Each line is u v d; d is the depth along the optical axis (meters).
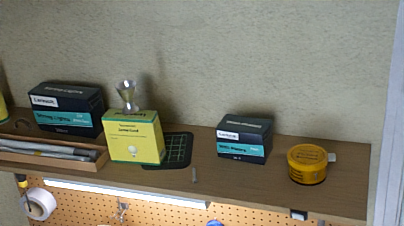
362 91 1.240
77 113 1.404
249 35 1.260
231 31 1.270
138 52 1.393
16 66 1.564
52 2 1.402
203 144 1.358
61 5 1.398
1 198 1.920
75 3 1.380
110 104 1.521
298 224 1.486
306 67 1.254
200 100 1.407
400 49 1.143
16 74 1.581
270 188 1.171
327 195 1.135
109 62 1.443
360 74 1.219
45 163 1.327
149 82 1.433
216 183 1.203
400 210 1.378
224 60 1.319
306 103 1.305
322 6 1.167
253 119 1.279
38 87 1.457
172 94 1.428
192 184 1.207
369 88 1.230
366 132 1.292
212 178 1.222
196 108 1.426
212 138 1.381
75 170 1.300
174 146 1.357
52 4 1.406
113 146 1.288
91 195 1.718
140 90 1.458
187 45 1.332
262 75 1.305
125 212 1.706
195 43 1.321
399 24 1.117
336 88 1.257
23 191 1.820
